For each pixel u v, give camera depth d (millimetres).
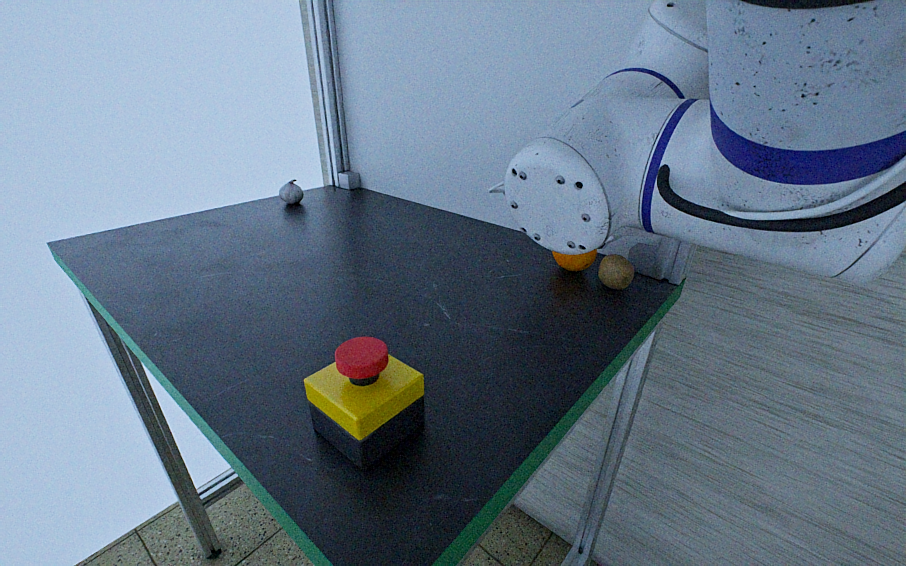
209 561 1131
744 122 193
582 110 327
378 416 311
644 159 296
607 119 314
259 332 484
